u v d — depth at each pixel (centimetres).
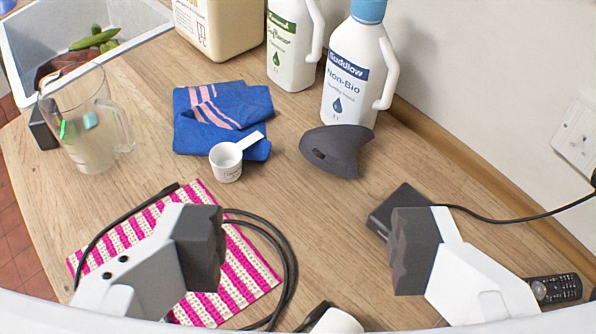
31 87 105.1
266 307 47.3
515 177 57.7
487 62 51.6
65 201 54.3
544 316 5.5
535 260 52.5
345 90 58.5
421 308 47.9
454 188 60.5
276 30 64.0
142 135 63.6
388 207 54.0
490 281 7.3
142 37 82.2
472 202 59.0
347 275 50.6
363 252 52.9
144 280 8.1
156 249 8.4
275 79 72.3
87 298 6.8
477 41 51.0
